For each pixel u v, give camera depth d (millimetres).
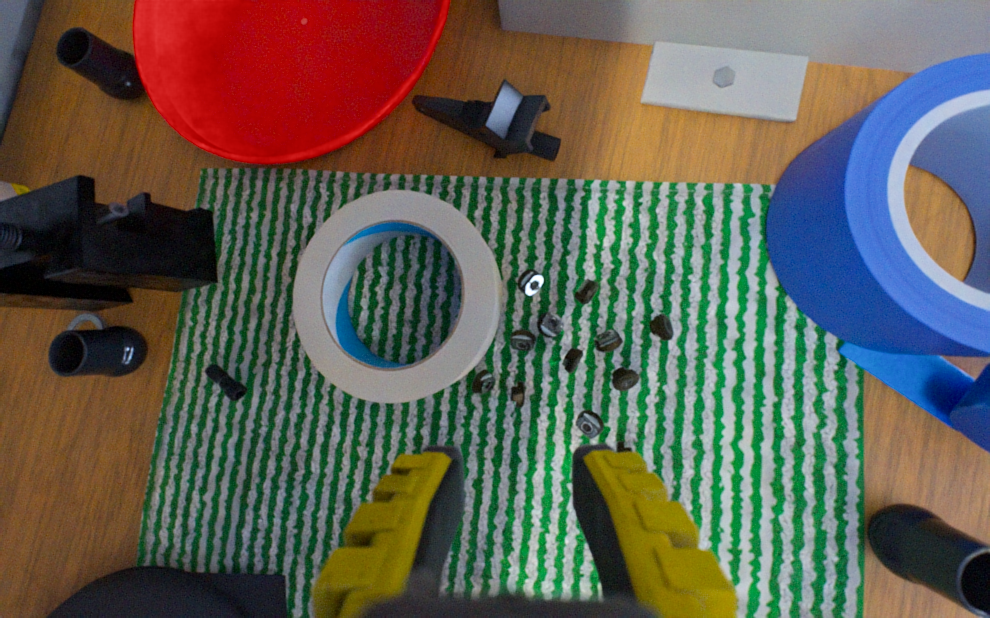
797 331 178
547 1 192
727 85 191
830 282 151
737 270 185
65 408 241
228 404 220
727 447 179
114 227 202
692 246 189
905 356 171
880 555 158
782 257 171
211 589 205
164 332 235
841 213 138
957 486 167
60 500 236
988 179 163
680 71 196
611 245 195
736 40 189
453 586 193
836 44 178
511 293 200
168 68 240
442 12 199
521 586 188
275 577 203
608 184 197
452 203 209
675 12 181
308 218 222
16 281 190
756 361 180
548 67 211
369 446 205
